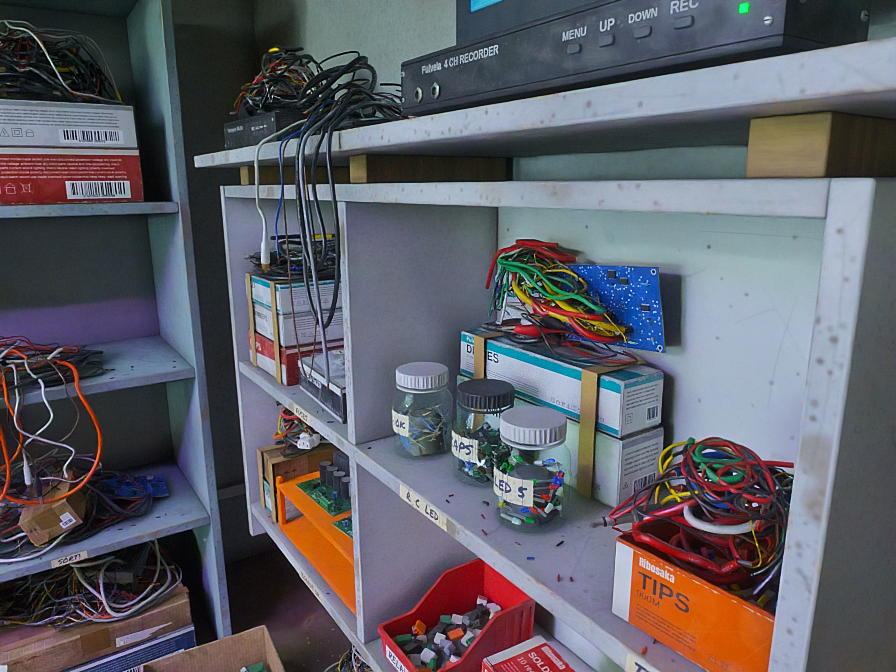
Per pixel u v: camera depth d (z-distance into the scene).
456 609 0.844
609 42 0.325
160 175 1.202
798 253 0.496
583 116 0.342
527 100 0.377
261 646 1.213
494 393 0.620
